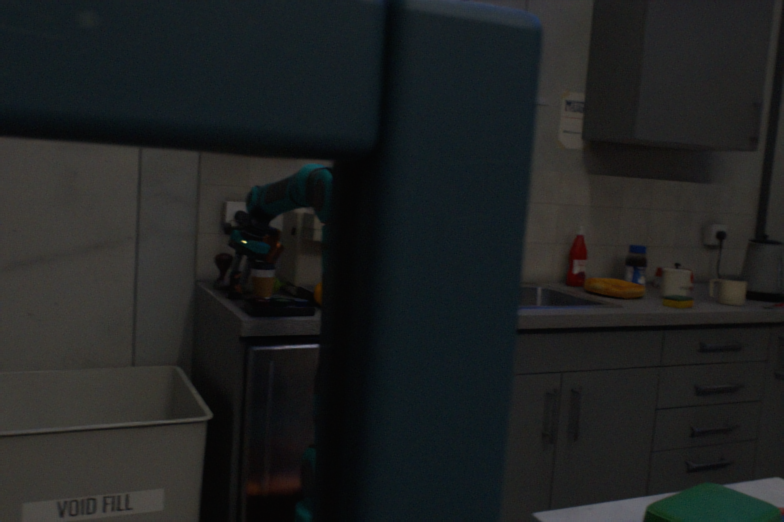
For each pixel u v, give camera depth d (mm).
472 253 382
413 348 375
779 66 3372
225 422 2061
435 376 382
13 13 287
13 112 292
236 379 1970
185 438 1936
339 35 340
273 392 1973
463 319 385
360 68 346
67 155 2263
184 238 2433
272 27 327
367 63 347
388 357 371
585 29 2959
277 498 2016
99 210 2319
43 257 2271
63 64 296
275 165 2513
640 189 3157
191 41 314
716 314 2590
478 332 390
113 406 2333
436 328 379
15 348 2272
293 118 336
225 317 2080
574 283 2948
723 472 2761
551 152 2966
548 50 2902
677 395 2619
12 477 1782
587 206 3057
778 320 2720
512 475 2373
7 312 2250
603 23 2903
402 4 354
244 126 328
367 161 375
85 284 2329
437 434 387
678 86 2796
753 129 2977
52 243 2277
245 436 1968
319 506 427
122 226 2352
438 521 394
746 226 3434
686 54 2792
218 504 2120
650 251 3221
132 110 308
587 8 2950
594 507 1377
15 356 2274
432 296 376
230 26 320
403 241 366
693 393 2649
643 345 2527
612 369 2489
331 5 336
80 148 2275
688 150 3251
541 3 2863
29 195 2235
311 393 2017
